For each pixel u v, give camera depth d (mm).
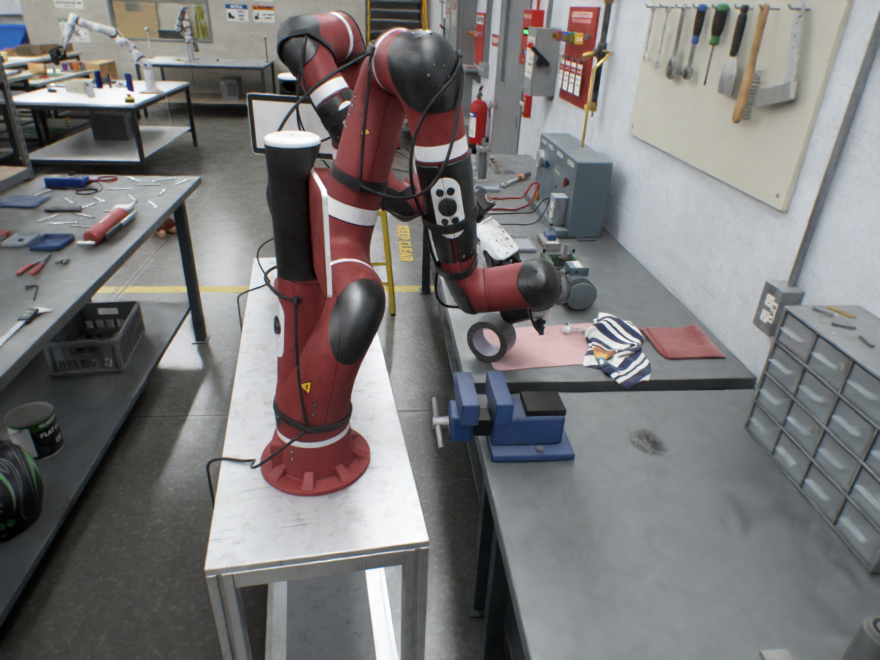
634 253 2307
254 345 1569
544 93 3314
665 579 982
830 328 1129
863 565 1022
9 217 2417
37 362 2742
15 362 1488
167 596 1960
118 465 2494
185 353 3294
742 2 1585
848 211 1257
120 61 10319
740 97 1528
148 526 2214
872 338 1099
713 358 1622
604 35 2472
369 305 1015
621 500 1138
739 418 1385
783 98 1387
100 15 9976
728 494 1163
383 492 1114
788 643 889
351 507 1078
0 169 2867
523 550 1024
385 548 1007
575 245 2369
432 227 1053
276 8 10149
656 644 880
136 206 2601
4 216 2425
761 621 920
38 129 6729
